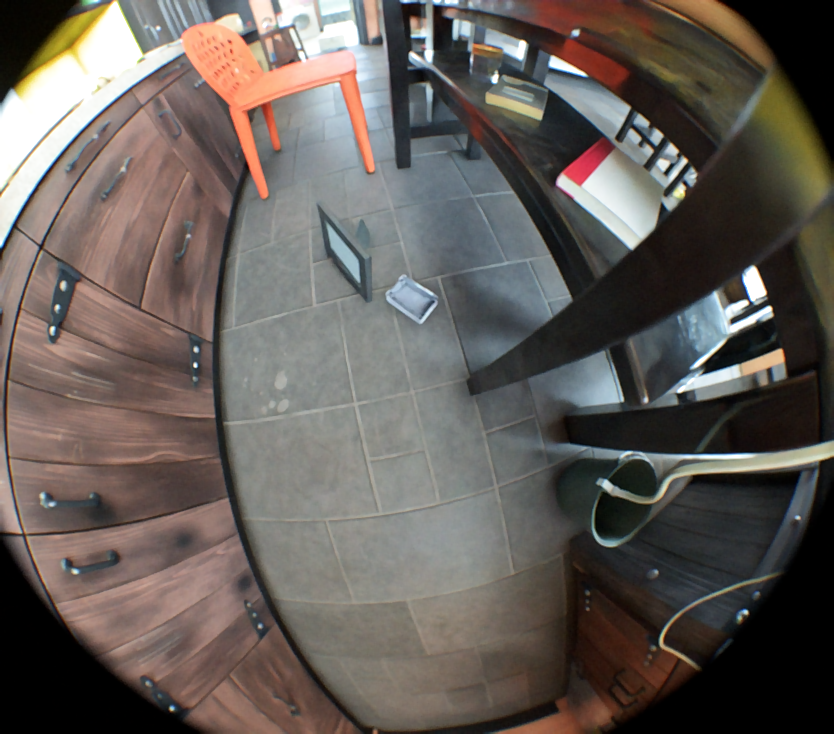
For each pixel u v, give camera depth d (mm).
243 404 642
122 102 195
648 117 168
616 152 281
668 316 89
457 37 1675
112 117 187
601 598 239
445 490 550
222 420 624
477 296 718
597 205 247
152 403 350
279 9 1169
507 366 346
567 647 264
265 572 458
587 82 1539
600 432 424
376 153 968
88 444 165
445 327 691
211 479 443
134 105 239
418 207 840
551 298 706
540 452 563
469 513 523
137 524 189
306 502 547
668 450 234
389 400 634
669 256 80
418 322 694
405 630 386
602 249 242
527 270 739
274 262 798
